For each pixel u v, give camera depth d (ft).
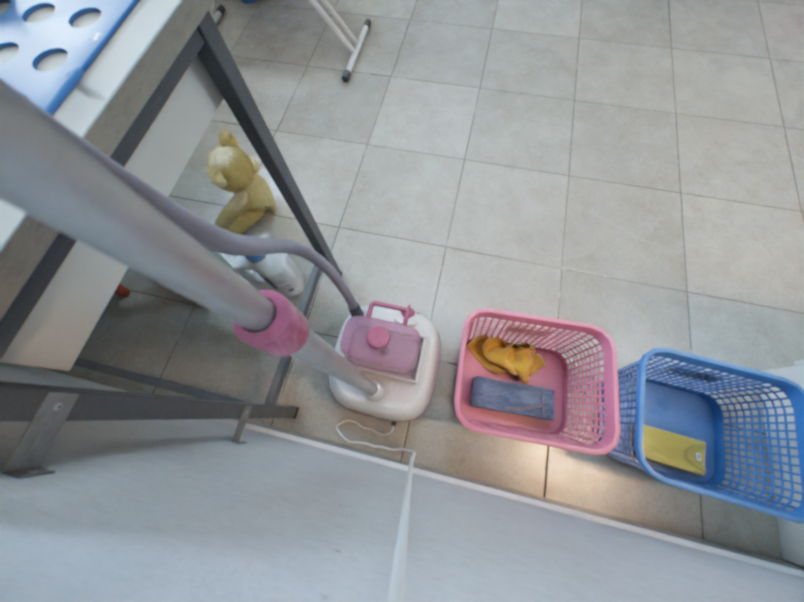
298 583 0.770
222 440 2.110
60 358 1.152
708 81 4.508
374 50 4.986
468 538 1.389
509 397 3.080
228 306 0.543
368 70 4.840
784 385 2.467
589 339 2.769
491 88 4.619
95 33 1.052
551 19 5.077
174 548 0.787
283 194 2.279
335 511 1.317
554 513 2.427
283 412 2.875
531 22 5.071
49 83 0.977
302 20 5.300
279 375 2.723
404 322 2.523
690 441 2.883
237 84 1.542
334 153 4.321
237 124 4.569
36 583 0.578
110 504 0.923
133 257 0.368
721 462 2.865
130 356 3.473
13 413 0.944
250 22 5.334
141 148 1.283
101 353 3.496
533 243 3.752
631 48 4.790
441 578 0.971
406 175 4.153
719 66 4.598
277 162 1.998
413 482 2.281
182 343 3.500
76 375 3.270
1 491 0.850
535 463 2.981
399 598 0.462
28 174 0.256
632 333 3.354
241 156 3.255
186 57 1.271
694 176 3.982
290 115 4.587
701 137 4.182
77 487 0.975
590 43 4.860
